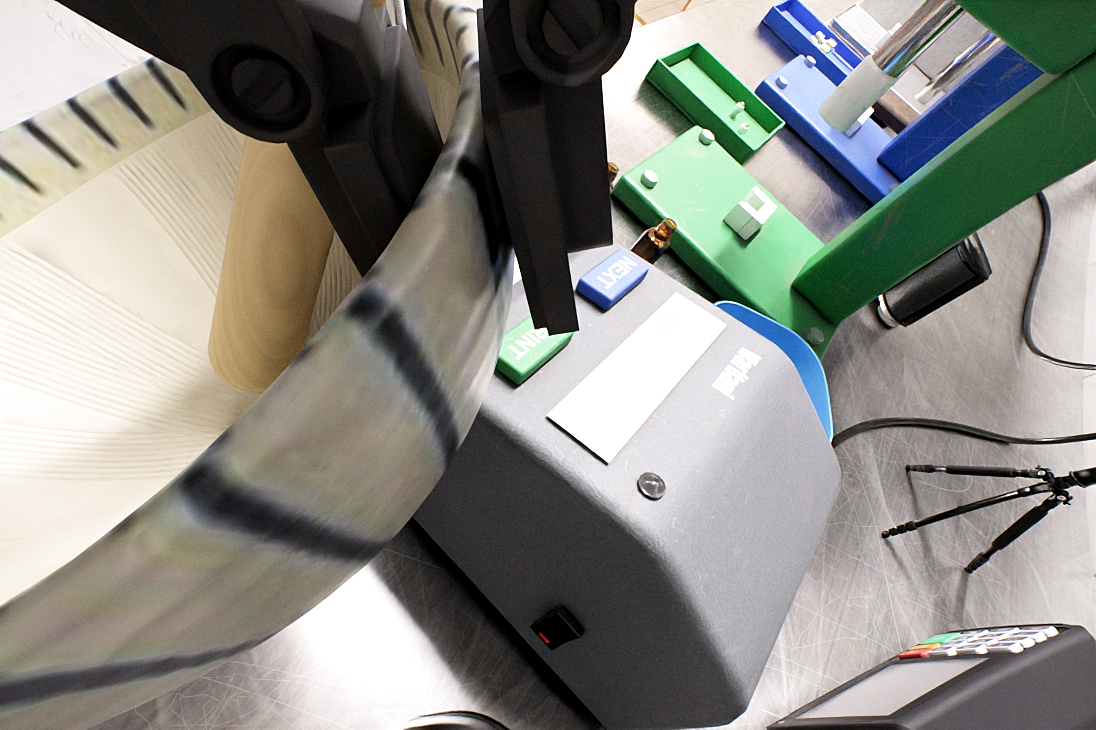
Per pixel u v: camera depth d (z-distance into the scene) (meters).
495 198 0.084
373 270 0.067
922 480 0.480
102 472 0.153
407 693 0.251
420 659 0.259
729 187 0.531
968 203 0.397
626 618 0.212
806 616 0.362
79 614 0.056
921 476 0.482
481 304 0.085
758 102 0.649
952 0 0.366
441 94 0.129
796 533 0.238
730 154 0.598
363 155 0.067
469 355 0.087
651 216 0.473
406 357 0.070
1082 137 0.358
